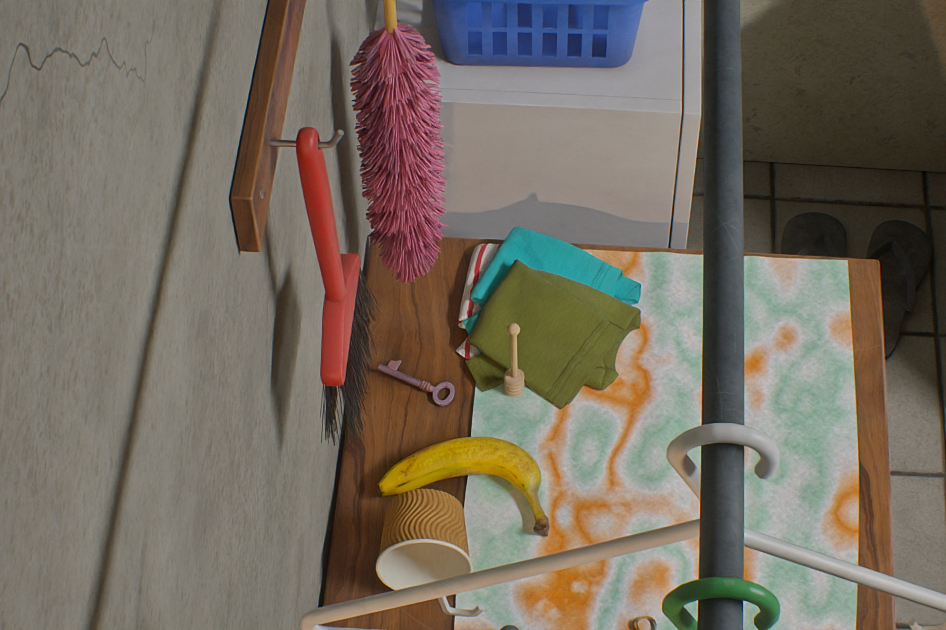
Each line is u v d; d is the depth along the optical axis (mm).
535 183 2105
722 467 835
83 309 930
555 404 1975
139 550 1077
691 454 1941
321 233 1412
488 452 1909
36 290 846
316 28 1650
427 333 2037
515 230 2079
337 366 1478
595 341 2001
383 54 1718
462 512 1859
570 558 936
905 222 3048
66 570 919
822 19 2868
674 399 1978
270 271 1484
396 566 1865
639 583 1859
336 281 1463
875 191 3107
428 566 1877
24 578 846
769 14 2870
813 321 2032
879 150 3098
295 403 1651
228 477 1348
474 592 1859
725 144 938
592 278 2047
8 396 811
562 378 1985
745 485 1918
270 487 1537
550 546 1886
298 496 1696
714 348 872
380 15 2081
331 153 1793
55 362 884
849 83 2976
